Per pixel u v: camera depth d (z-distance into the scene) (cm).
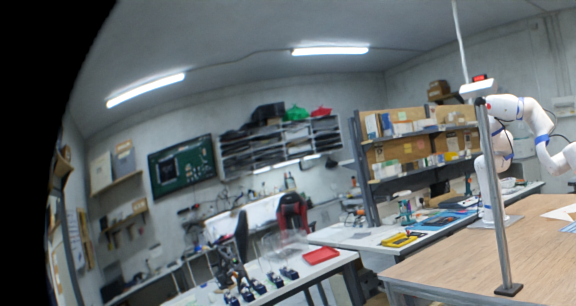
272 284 144.8
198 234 333.5
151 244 268.3
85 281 122.3
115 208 209.7
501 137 142.3
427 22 361.9
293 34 275.2
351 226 255.0
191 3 113.3
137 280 235.5
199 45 185.6
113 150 191.7
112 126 179.6
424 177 277.4
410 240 182.7
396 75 562.7
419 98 552.0
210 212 341.3
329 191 515.3
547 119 121.6
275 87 404.7
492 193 82.2
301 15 237.2
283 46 297.0
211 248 320.3
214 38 191.7
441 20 363.8
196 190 325.7
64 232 76.1
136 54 110.9
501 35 425.6
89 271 141.8
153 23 95.0
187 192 313.7
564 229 133.8
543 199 193.5
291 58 348.1
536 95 436.7
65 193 74.6
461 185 310.8
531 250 117.5
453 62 488.5
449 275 107.3
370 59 473.7
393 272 117.1
